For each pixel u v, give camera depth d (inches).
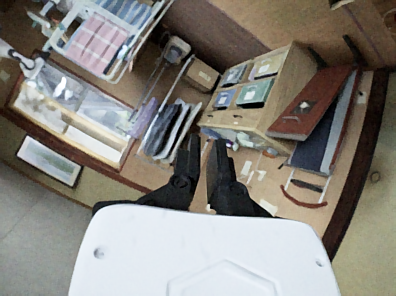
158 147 86.78
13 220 47.16
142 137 101.56
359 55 50.29
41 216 60.18
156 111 103.58
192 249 2.52
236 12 61.71
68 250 53.53
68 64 87.42
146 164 104.51
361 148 46.30
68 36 86.73
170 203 3.74
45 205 68.39
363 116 50.42
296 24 54.55
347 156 49.26
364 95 51.89
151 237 2.52
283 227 3.20
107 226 2.46
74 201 86.84
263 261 2.58
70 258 50.54
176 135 98.09
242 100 71.47
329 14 45.19
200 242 2.65
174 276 2.13
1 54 41.79
